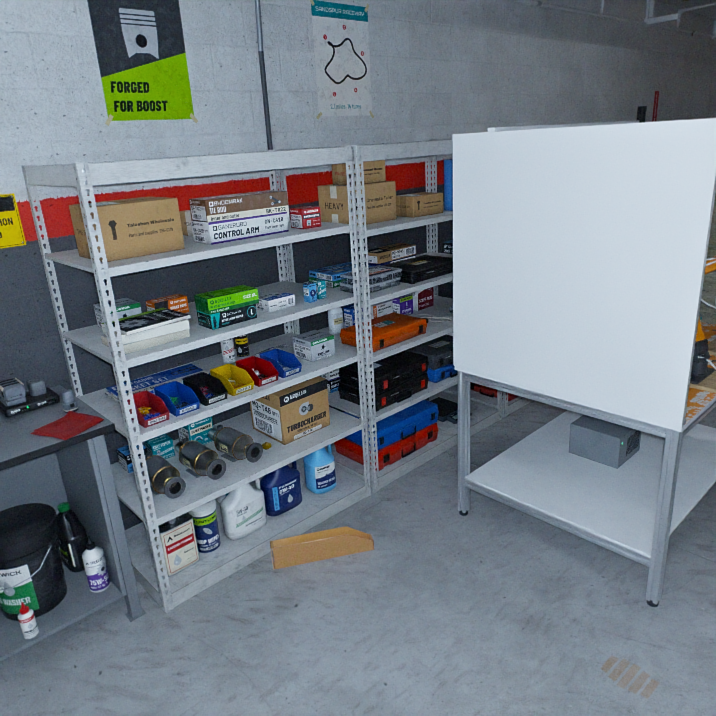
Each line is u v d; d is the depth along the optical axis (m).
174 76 2.809
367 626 2.439
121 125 2.694
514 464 3.111
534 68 4.706
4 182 2.432
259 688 2.189
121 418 2.482
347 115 3.548
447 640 2.348
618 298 2.196
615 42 5.459
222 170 2.334
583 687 2.117
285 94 3.235
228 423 3.271
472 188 2.522
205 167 2.283
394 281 3.385
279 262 3.344
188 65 2.845
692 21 6.458
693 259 1.979
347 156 2.739
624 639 2.305
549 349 2.460
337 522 3.118
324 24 3.310
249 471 2.773
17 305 2.556
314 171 3.469
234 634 2.439
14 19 2.343
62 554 2.642
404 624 2.438
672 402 2.154
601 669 2.183
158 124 2.805
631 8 5.530
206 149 2.992
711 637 2.290
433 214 3.368
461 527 3.020
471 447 3.786
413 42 3.786
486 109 4.409
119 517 2.410
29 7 2.369
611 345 2.263
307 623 2.473
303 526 3.035
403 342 3.323
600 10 5.181
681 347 2.081
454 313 2.771
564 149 2.194
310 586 2.678
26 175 2.384
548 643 2.307
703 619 2.375
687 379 2.095
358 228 2.894
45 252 2.522
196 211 2.532
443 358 3.615
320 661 2.287
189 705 2.138
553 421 3.545
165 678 2.254
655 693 2.079
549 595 2.545
